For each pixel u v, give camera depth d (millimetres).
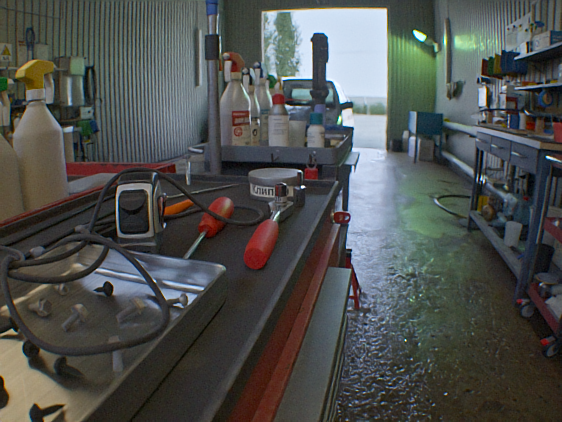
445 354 1381
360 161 6608
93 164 938
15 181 476
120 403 146
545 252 1572
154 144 6342
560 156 1292
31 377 170
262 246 336
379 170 5700
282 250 383
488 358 1308
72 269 315
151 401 172
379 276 2147
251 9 8439
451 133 6066
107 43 4785
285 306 306
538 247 1476
